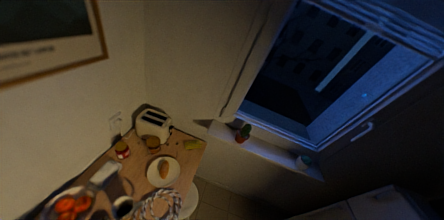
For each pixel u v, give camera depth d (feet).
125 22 1.965
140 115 2.904
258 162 3.795
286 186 4.180
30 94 1.288
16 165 1.396
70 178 2.132
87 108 1.945
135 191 2.359
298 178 3.795
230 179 4.751
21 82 1.161
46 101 1.436
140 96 3.114
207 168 4.679
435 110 1.982
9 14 0.977
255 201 5.256
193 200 3.372
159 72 2.820
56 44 1.309
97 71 1.865
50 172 1.781
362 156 2.819
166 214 2.265
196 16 2.049
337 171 3.262
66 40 1.373
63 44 1.363
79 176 2.296
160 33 2.334
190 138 3.593
